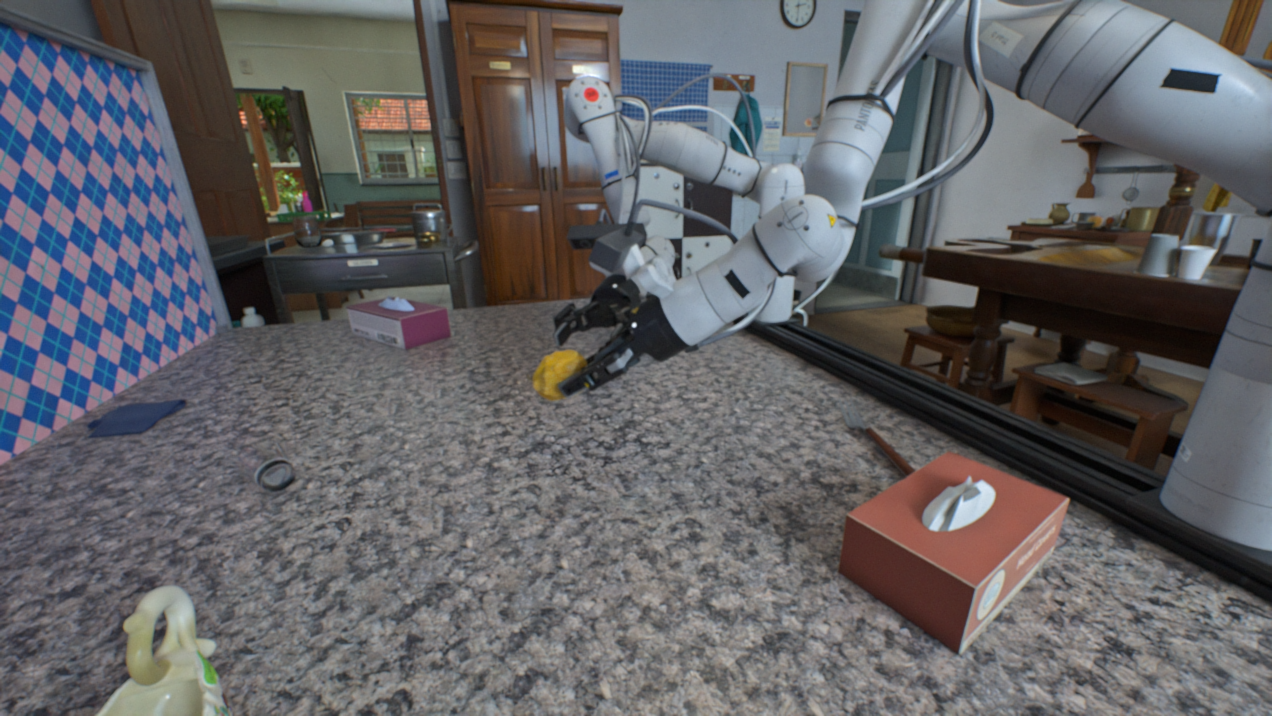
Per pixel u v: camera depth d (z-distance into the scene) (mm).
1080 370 1811
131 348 919
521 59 2553
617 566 465
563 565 467
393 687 356
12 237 709
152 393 869
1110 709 335
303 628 404
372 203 6709
